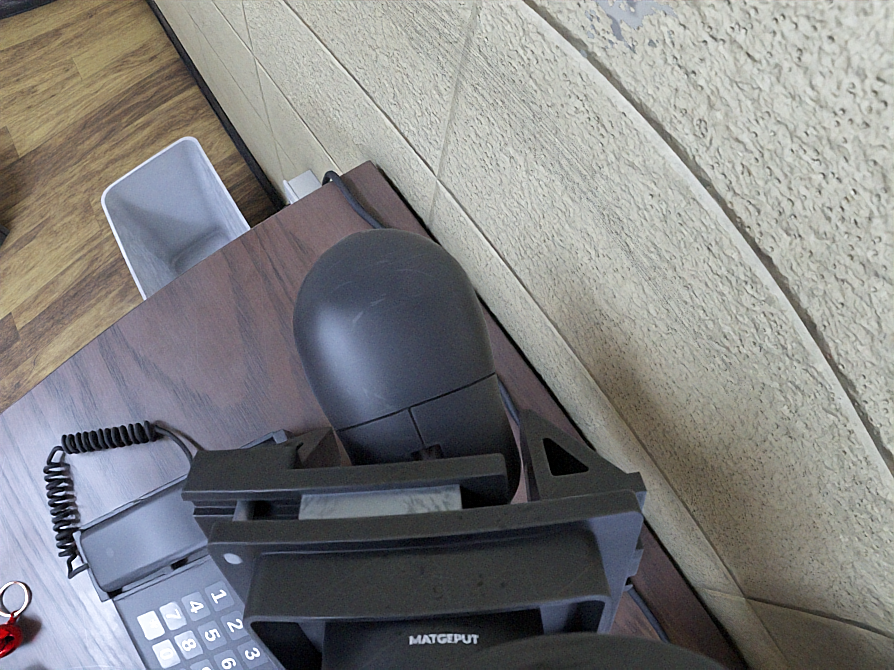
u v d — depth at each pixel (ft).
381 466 0.452
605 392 1.244
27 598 1.132
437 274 0.564
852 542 0.711
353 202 1.511
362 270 0.559
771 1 0.401
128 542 1.031
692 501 1.158
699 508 1.145
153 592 1.112
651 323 0.930
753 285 0.663
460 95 1.011
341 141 1.825
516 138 0.947
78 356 1.340
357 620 0.349
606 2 0.575
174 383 1.366
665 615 1.366
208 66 3.452
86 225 3.910
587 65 0.683
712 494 1.060
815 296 0.573
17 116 4.088
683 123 0.608
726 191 0.614
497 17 0.767
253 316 1.444
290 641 0.432
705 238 0.697
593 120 0.748
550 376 1.478
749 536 1.007
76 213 3.923
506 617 0.370
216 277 1.457
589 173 0.835
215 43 2.761
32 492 1.217
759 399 0.774
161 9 4.123
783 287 0.615
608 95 0.689
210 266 1.463
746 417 0.828
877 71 0.361
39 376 3.538
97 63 4.348
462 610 0.347
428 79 1.072
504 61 0.830
